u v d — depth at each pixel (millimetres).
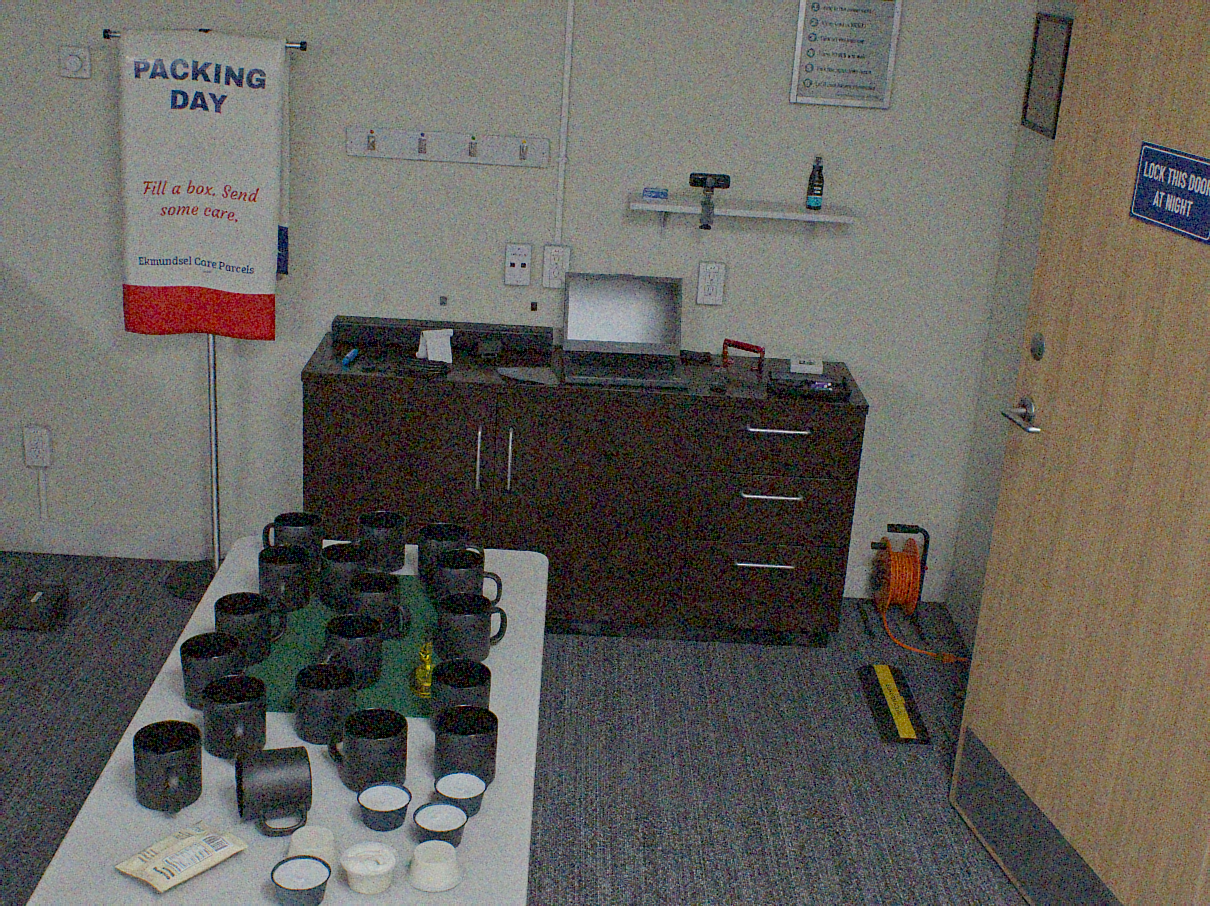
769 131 4163
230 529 4535
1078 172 2938
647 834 3342
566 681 3993
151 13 4035
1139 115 2731
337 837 1994
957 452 4484
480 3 4039
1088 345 2912
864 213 4242
